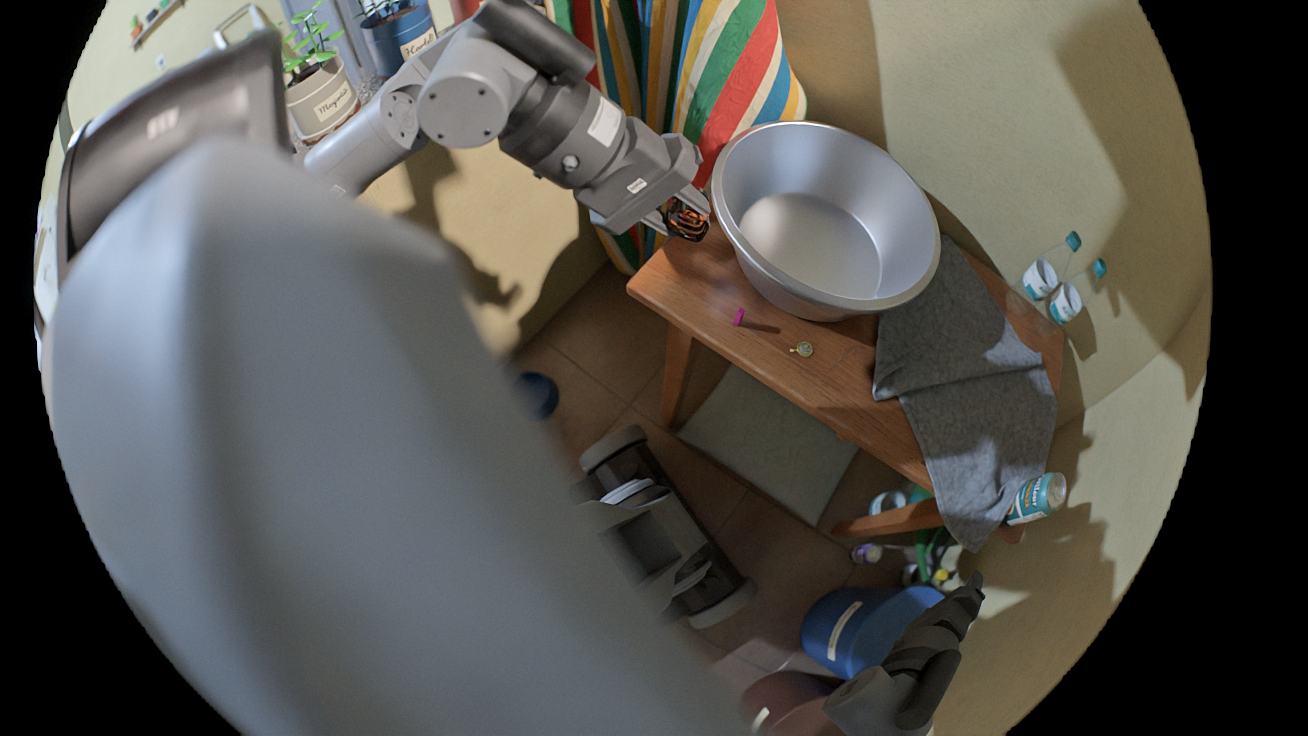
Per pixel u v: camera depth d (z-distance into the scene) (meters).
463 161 0.856
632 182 0.391
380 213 0.085
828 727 0.515
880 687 0.198
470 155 0.863
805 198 0.748
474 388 0.070
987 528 0.405
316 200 0.072
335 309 0.059
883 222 0.668
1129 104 0.237
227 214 0.051
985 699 0.261
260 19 2.250
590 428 1.328
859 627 0.648
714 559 0.923
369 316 0.064
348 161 0.325
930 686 0.167
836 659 0.662
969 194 0.632
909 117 0.631
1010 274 0.650
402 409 0.056
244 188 0.057
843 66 0.656
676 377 0.963
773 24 0.609
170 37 1.495
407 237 0.086
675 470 1.248
